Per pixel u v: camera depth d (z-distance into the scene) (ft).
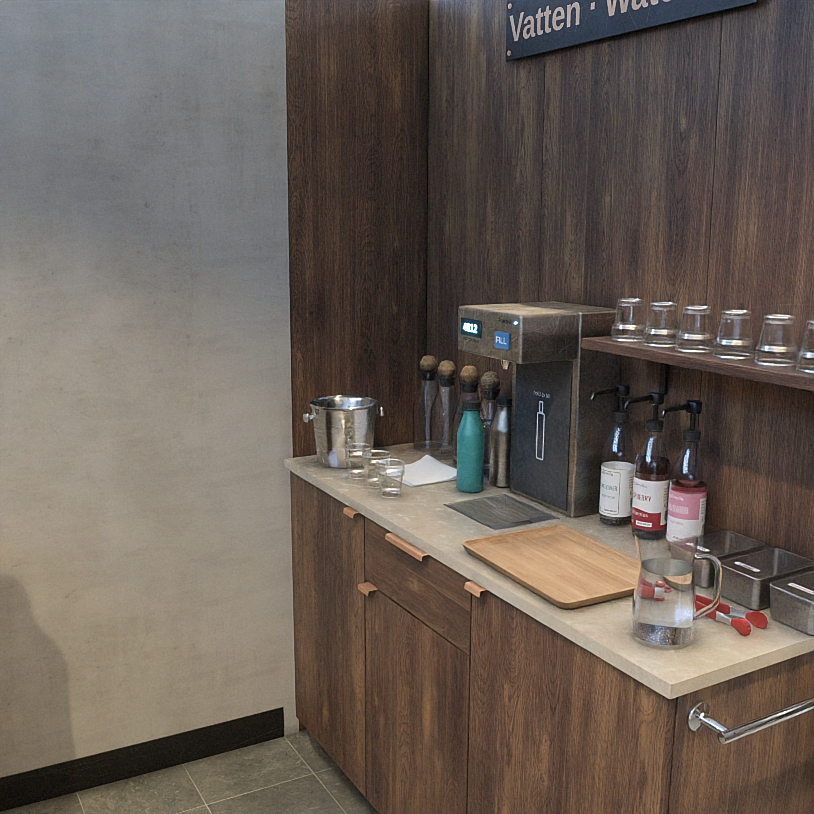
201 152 8.036
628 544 6.431
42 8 7.224
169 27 7.722
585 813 5.211
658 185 6.488
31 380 7.672
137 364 8.081
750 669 4.756
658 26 6.340
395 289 9.210
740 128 5.823
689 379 6.405
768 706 4.953
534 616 5.415
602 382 6.901
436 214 9.090
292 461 8.600
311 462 8.568
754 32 5.656
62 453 7.896
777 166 5.610
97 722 8.450
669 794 4.687
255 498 8.844
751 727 4.519
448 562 6.223
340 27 8.466
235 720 9.132
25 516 7.833
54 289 7.639
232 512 8.754
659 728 4.621
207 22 7.867
